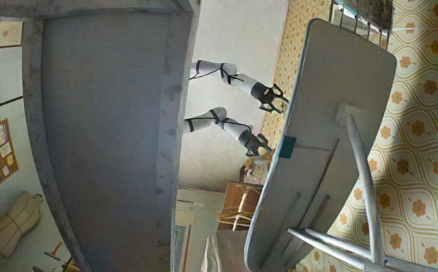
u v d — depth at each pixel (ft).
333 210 2.042
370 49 1.369
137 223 1.551
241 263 3.957
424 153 1.223
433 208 0.991
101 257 1.821
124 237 1.637
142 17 0.970
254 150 3.108
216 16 6.092
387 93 1.515
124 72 1.090
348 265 1.870
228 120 3.261
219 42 6.445
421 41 1.210
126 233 1.612
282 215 2.035
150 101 1.161
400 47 1.542
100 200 1.465
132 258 1.776
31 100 1.007
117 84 1.116
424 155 1.220
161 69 1.091
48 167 1.286
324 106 1.581
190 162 8.174
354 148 1.361
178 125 1.096
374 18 1.297
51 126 1.212
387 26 1.310
